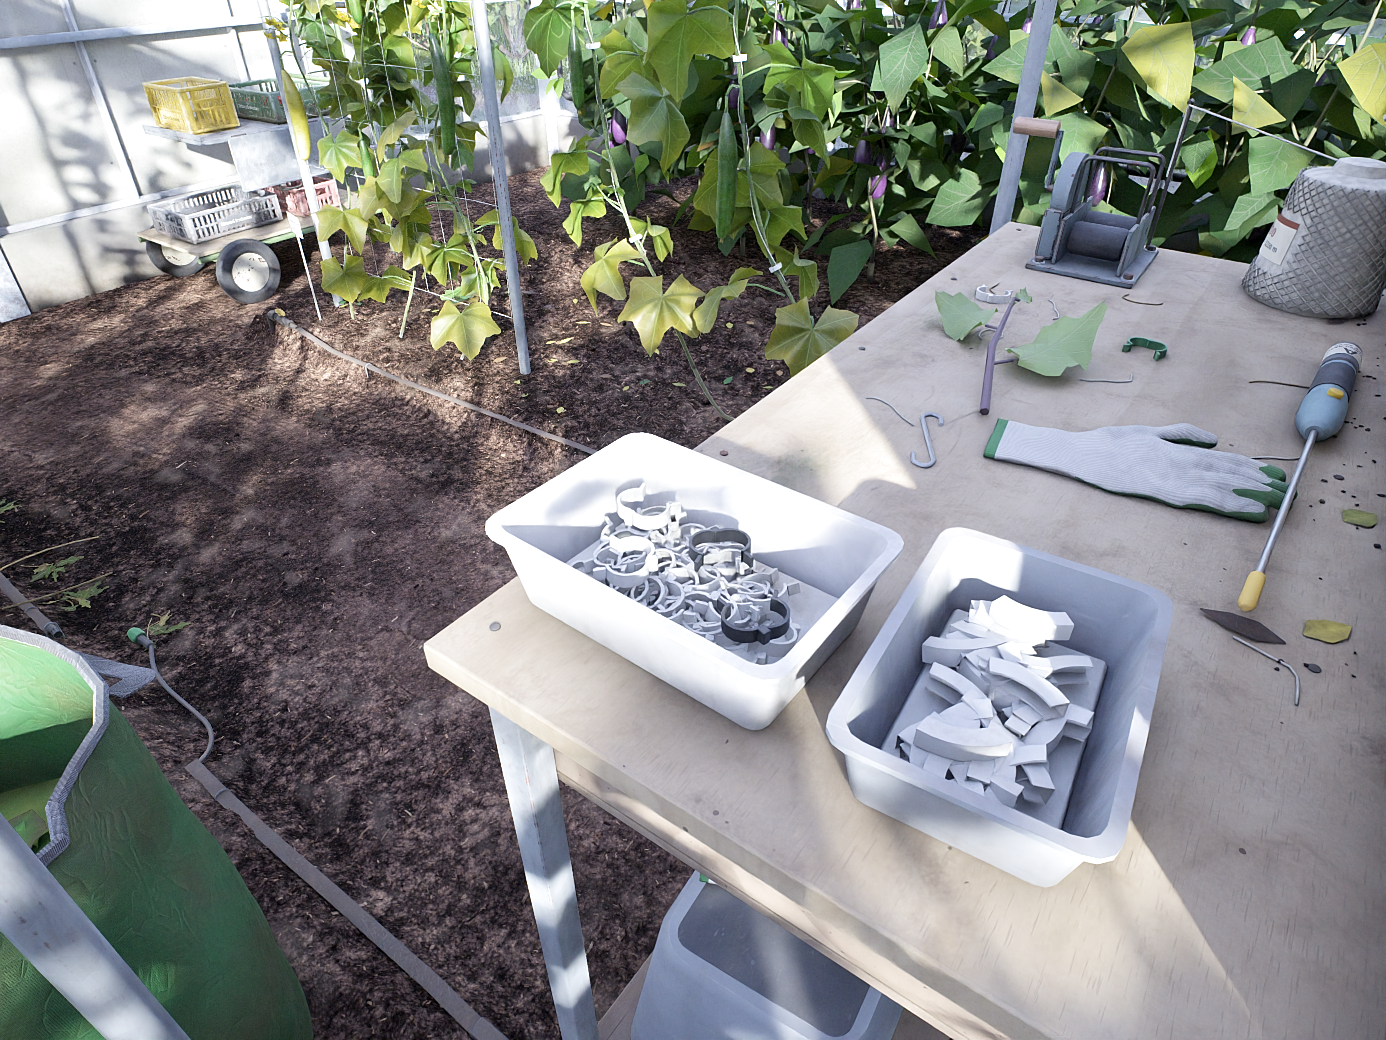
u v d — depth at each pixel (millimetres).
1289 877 408
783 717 495
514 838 1382
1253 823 433
